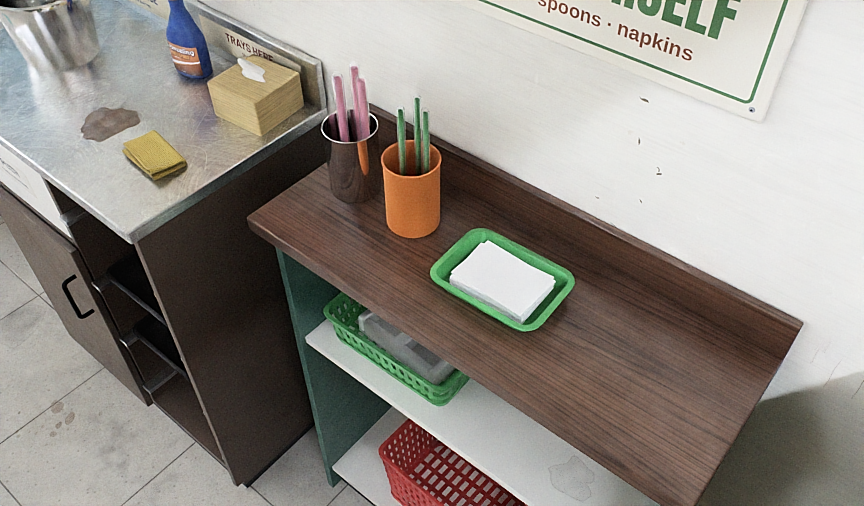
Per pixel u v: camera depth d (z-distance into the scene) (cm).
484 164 122.7
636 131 100.5
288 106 140.1
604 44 94.5
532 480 127.1
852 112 80.5
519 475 127.8
